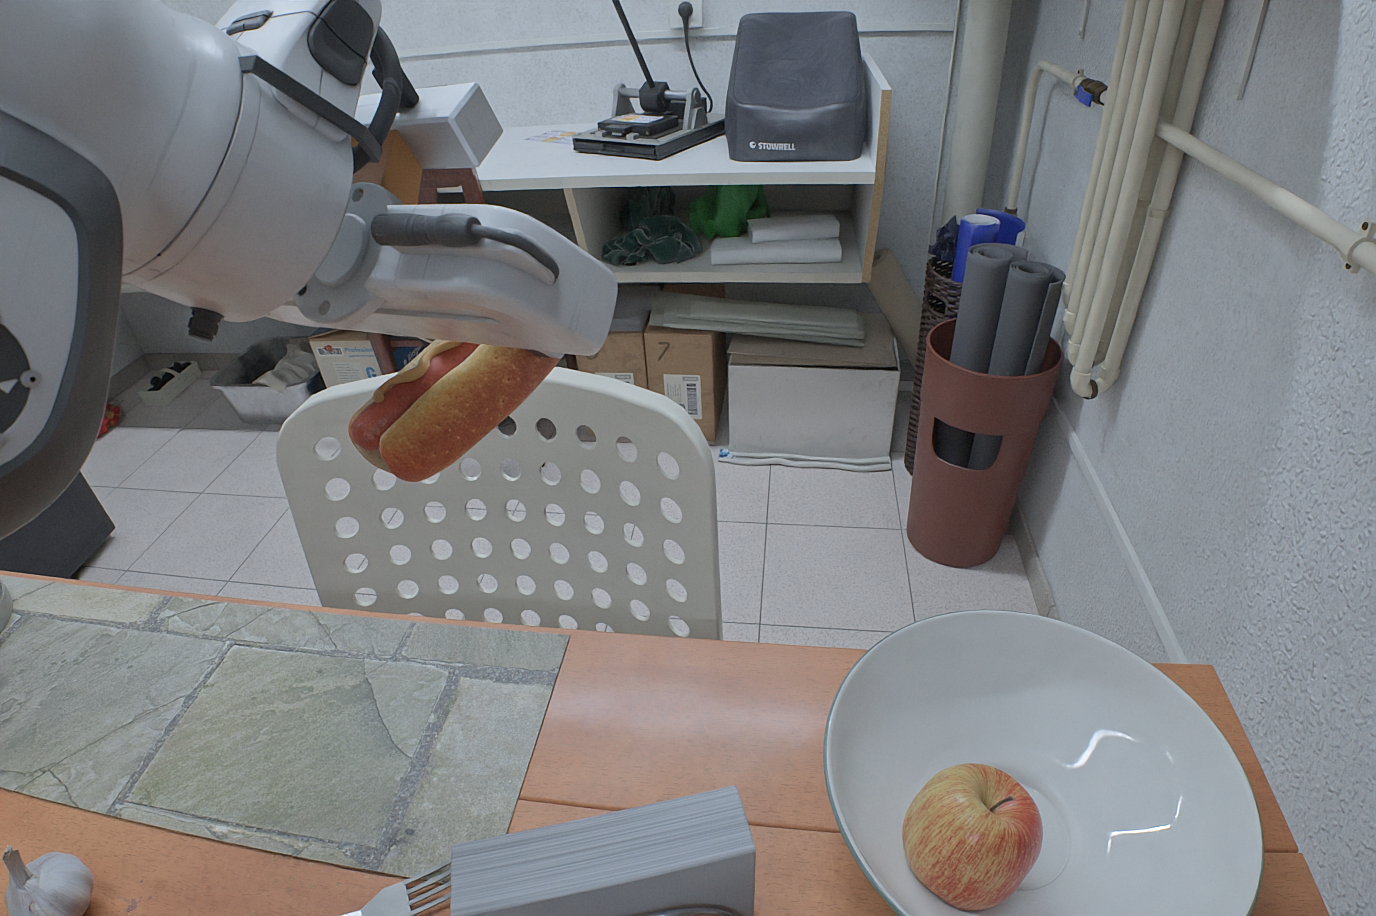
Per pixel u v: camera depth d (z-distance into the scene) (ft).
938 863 1.264
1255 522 2.699
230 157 0.665
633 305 6.912
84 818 1.613
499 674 1.929
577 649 1.994
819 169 4.890
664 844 1.130
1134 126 3.297
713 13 5.937
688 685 1.878
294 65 0.730
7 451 0.511
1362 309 2.142
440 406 1.144
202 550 6.126
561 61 6.326
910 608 5.191
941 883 1.270
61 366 0.532
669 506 6.275
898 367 6.113
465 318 0.968
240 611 2.158
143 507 6.680
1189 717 1.413
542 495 2.652
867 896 1.425
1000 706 1.642
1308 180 2.396
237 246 0.716
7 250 0.484
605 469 2.503
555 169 5.287
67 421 0.546
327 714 1.844
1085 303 3.854
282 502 6.625
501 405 1.216
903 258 6.973
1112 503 4.025
